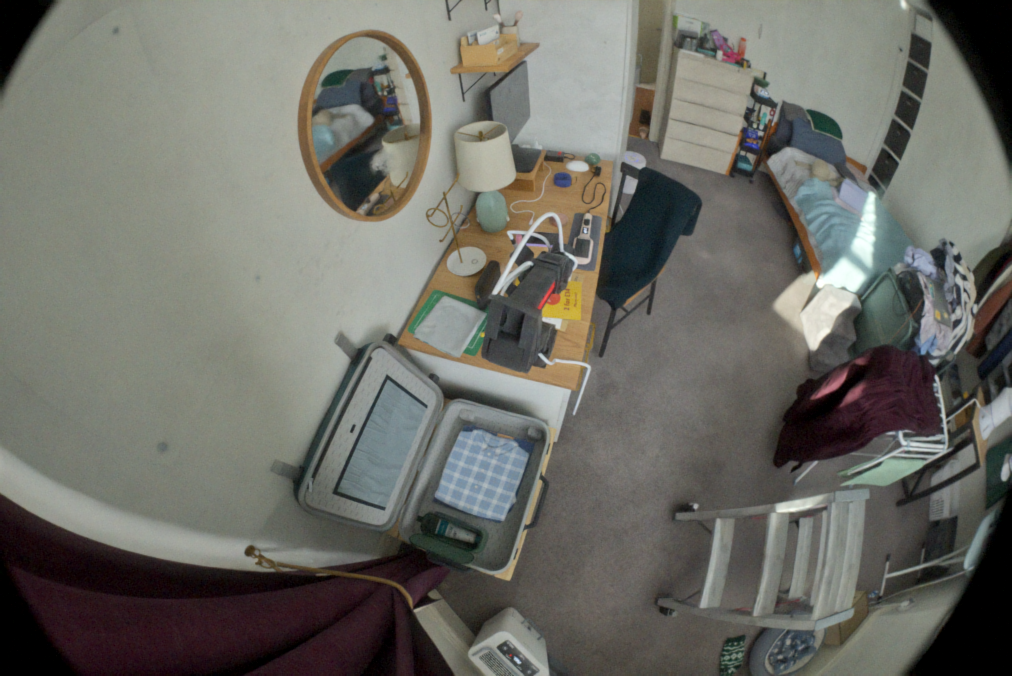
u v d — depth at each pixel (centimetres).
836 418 81.3
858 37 77.7
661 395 153.8
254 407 53.5
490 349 56.7
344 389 76.0
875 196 150.4
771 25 136.8
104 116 14.9
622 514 125.6
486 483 96.8
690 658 77.9
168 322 34.2
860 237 128.4
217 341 43.9
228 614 19.9
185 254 35.2
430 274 116.1
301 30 38.7
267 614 24.9
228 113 34.2
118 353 26.0
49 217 11.7
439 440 104.2
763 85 178.0
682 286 189.3
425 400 100.9
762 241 204.6
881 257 116.4
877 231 129.4
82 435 18.9
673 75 211.7
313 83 44.8
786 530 66.4
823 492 103.7
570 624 100.6
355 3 45.9
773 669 51.5
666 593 100.8
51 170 9.8
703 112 217.4
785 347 155.1
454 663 74.0
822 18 93.7
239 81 33.2
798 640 57.1
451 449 108.4
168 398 35.0
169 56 19.7
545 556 120.1
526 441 104.7
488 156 91.1
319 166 54.0
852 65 107.7
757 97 180.8
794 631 61.3
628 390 158.0
